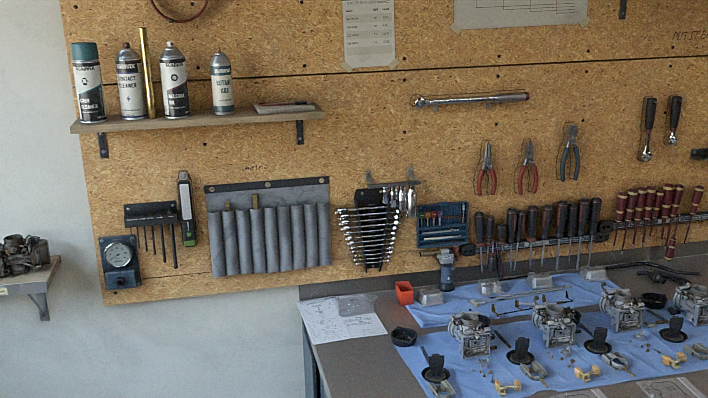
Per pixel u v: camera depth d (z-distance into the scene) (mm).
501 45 2058
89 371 2115
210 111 1889
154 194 1964
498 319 2030
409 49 2002
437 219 2173
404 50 1999
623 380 1710
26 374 2075
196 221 2014
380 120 2045
